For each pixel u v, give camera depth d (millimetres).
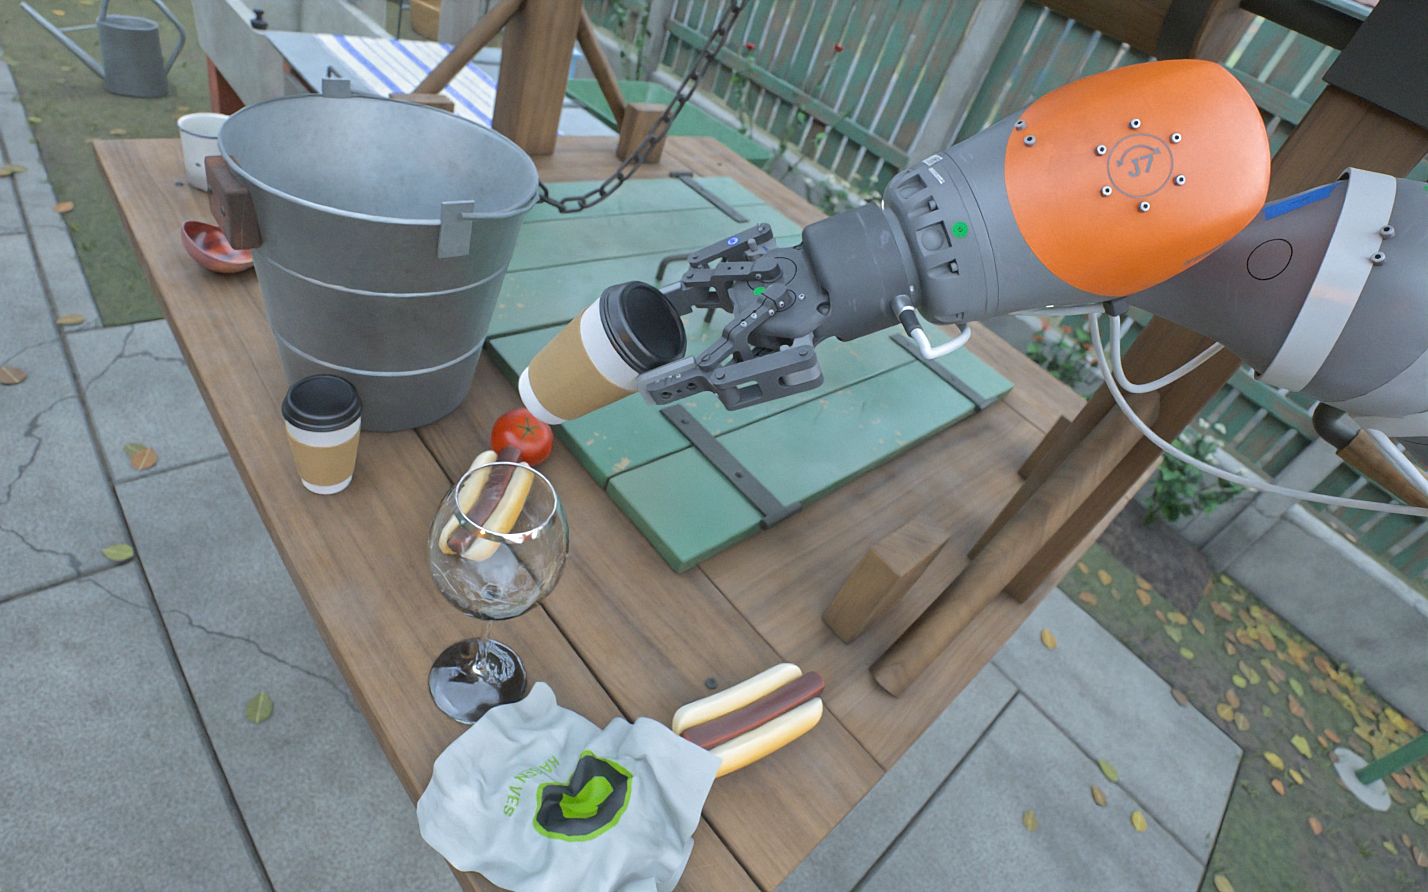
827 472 881
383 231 550
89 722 1119
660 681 622
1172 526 2722
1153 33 598
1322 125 532
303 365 663
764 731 574
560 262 1058
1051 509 676
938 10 2874
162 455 1552
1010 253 372
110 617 1256
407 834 1165
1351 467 2268
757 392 405
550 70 1288
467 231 586
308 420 579
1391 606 2263
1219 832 1732
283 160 671
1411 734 2236
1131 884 1514
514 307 933
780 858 536
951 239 374
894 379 1113
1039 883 1454
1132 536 2496
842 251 394
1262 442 2476
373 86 1702
